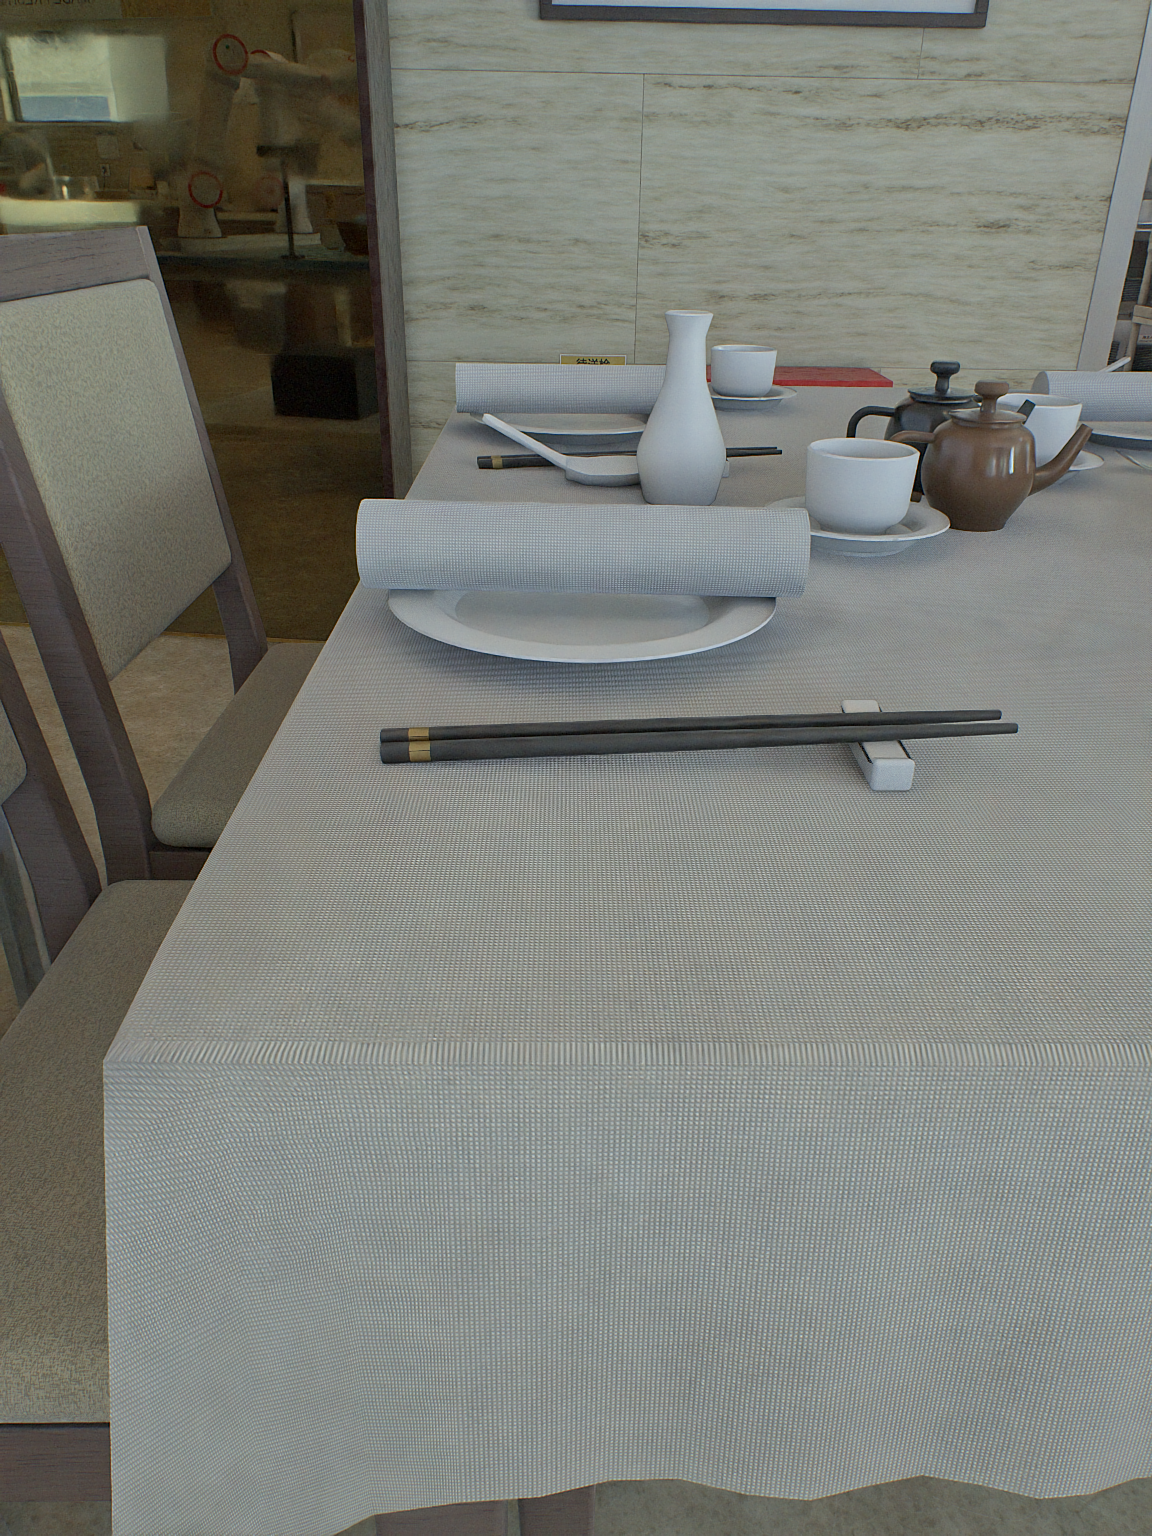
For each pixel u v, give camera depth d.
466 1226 0.313
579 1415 0.346
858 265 2.624
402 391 2.643
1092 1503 0.924
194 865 1.038
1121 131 2.508
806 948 0.335
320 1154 0.303
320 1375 0.334
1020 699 0.508
